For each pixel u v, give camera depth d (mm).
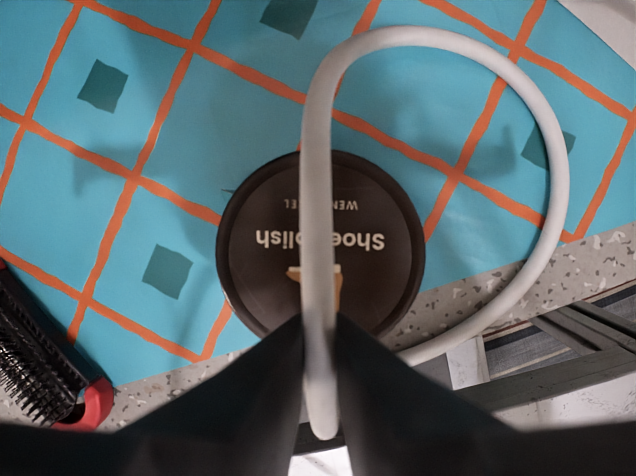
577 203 172
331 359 97
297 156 147
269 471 68
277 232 150
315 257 93
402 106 172
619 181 170
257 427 61
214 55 171
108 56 175
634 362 309
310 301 93
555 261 177
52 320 187
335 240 150
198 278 183
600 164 170
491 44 168
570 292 178
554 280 178
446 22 167
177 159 178
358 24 169
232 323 184
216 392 63
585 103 168
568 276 177
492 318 172
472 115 169
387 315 152
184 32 172
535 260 168
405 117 172
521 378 345
